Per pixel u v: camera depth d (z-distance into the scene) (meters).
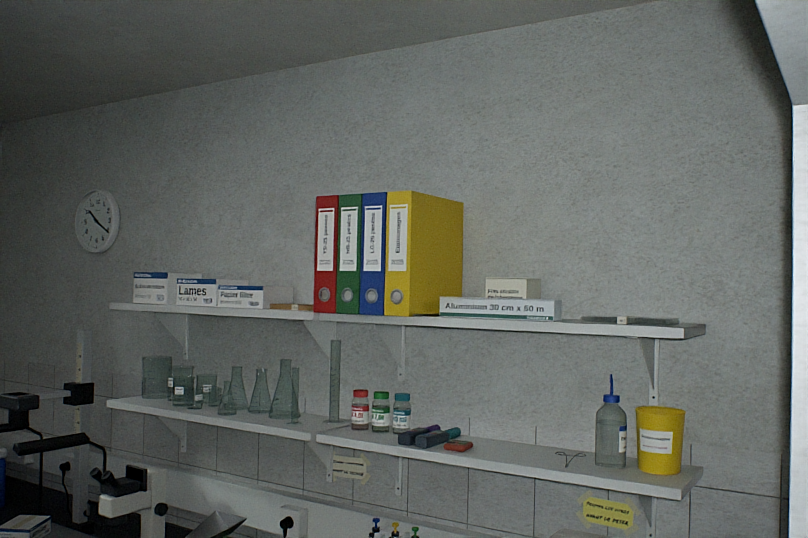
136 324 2.863
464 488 2.082
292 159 2.468
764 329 1.688
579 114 1.944
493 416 2.043
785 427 1.656
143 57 2.396
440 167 2.163
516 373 2.012
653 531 1.796
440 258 1.996
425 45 2.206
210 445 2.624
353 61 2.348
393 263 1.889
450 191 2.143
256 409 2.442
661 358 1.809
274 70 2.521
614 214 1.885
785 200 1.674
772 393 1.673
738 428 1.709
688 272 1.783
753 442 1.690
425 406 2.160
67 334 3.103
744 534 1.692
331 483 2.332
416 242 1.890
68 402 2.721
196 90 2.732
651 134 1.842
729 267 1.733
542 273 1.983
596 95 1.921
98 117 3.045
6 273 3.374
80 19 2.053
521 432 1.998
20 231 3.324
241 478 2.538
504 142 2.057
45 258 3.210
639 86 1.862
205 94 2.705
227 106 2.642
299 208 2.443
